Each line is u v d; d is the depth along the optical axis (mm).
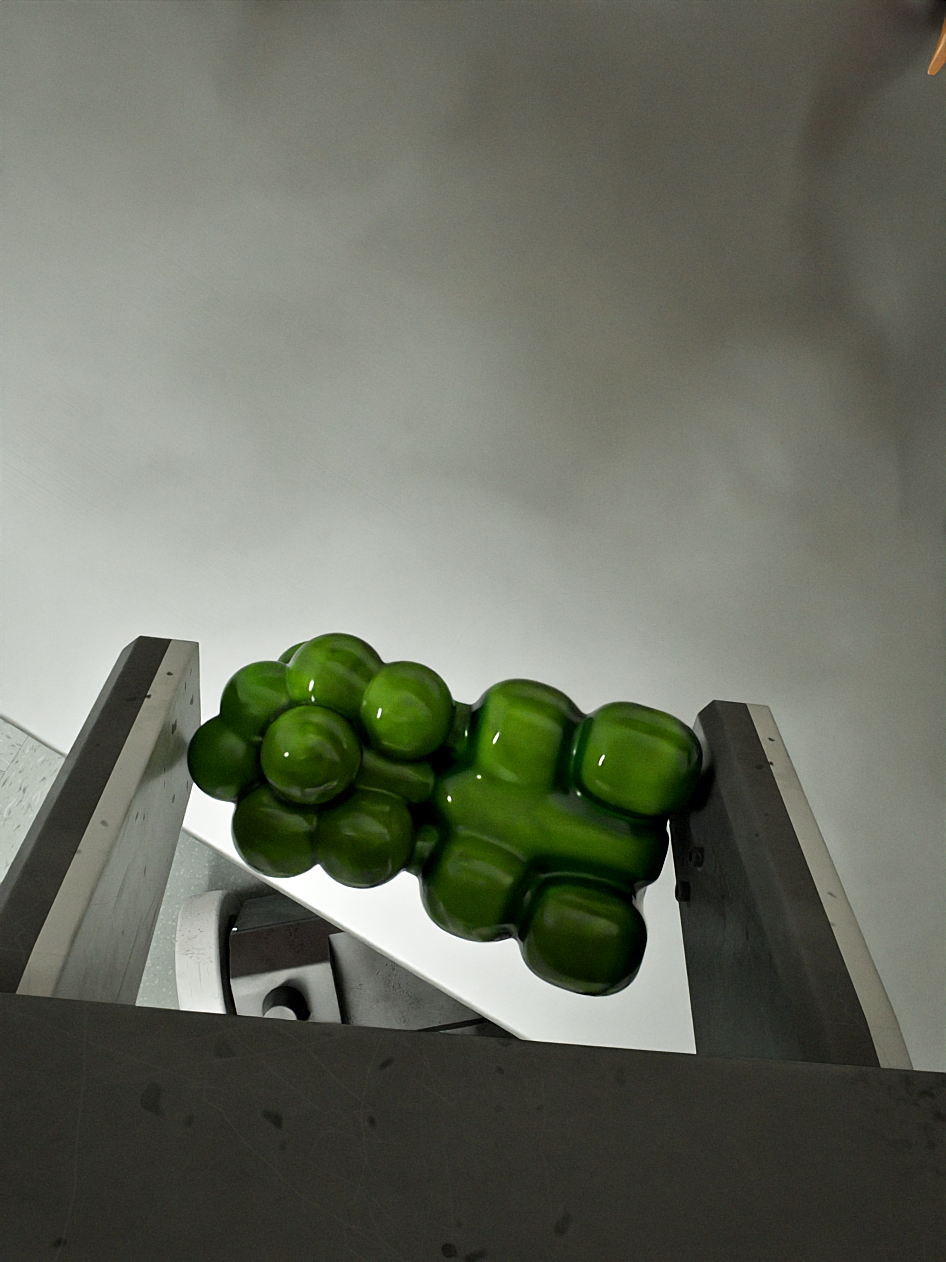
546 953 123
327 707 126
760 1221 68
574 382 424
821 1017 95
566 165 418
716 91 420
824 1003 96
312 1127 69
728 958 115
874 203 427
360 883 127
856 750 442
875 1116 75
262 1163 67
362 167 413
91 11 403
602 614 431
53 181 406
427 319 419
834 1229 68
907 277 429
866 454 433
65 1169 65
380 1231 65
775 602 435
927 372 433
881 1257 67
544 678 432
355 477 421
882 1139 74
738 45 419
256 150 410
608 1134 71
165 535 418
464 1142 70
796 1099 75
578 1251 65
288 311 415
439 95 413
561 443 426
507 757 127
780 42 420
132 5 404
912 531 437
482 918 125
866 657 439
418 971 438
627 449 427
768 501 432
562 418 425
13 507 414
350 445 420
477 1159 69
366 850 125
